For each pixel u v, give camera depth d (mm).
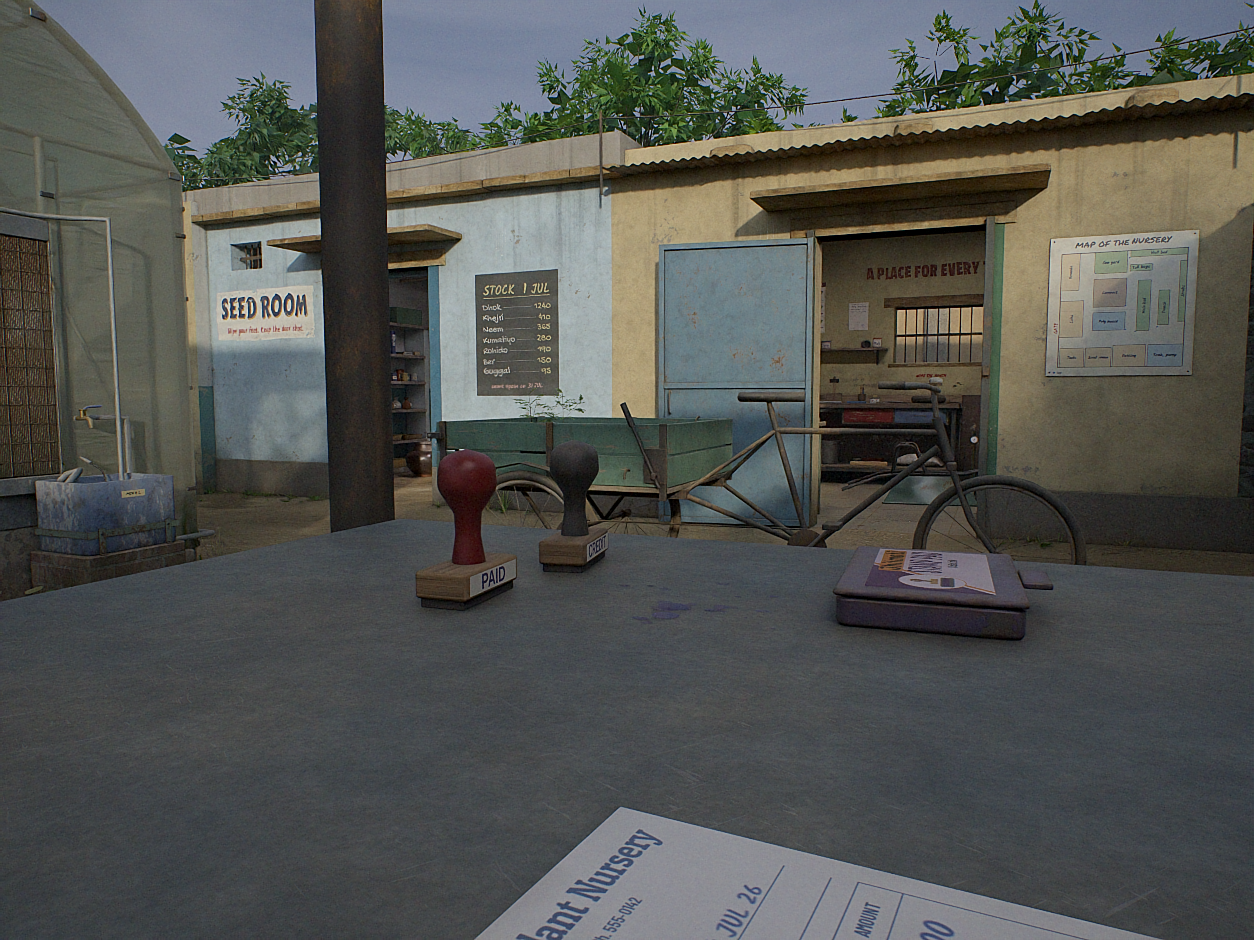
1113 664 298
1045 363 5418
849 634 337
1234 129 4918
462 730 241
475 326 7090
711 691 273
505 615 367
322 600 394
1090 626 347
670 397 6205
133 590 415
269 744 231
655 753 225
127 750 227
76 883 165
